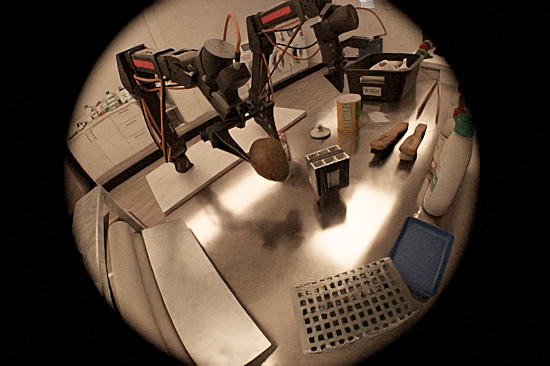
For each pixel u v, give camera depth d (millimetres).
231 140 326
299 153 571
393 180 399
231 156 715
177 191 627
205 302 264
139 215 2007
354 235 330
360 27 4289
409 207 339
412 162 423
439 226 291
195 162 754
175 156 645
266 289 297
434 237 277
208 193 534
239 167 597
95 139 2428
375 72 631
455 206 306
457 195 321
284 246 350
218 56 289
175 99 3046
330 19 393
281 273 312
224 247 381
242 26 4058
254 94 783
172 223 427
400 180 394
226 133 319
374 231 324
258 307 278
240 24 4008
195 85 376
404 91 654
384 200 367
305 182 467
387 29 3852
